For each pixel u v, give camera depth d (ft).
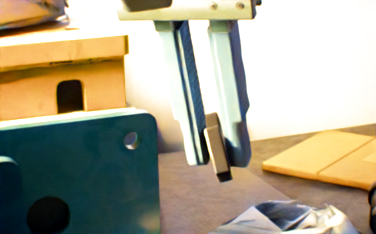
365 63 5.231
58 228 2.232
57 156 2.152
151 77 4.769
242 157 1.882
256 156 4.587
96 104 2.393
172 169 4.385
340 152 4.486
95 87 2.380
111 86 2.394
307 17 5.020
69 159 2.165
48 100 2.346
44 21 2.533
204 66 4.864
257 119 5.057
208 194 4.049
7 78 2.296
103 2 4.576
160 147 4.883
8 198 1.890
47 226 2.220
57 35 2.367
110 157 2.202
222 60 1.767
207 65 4.869
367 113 5.318
